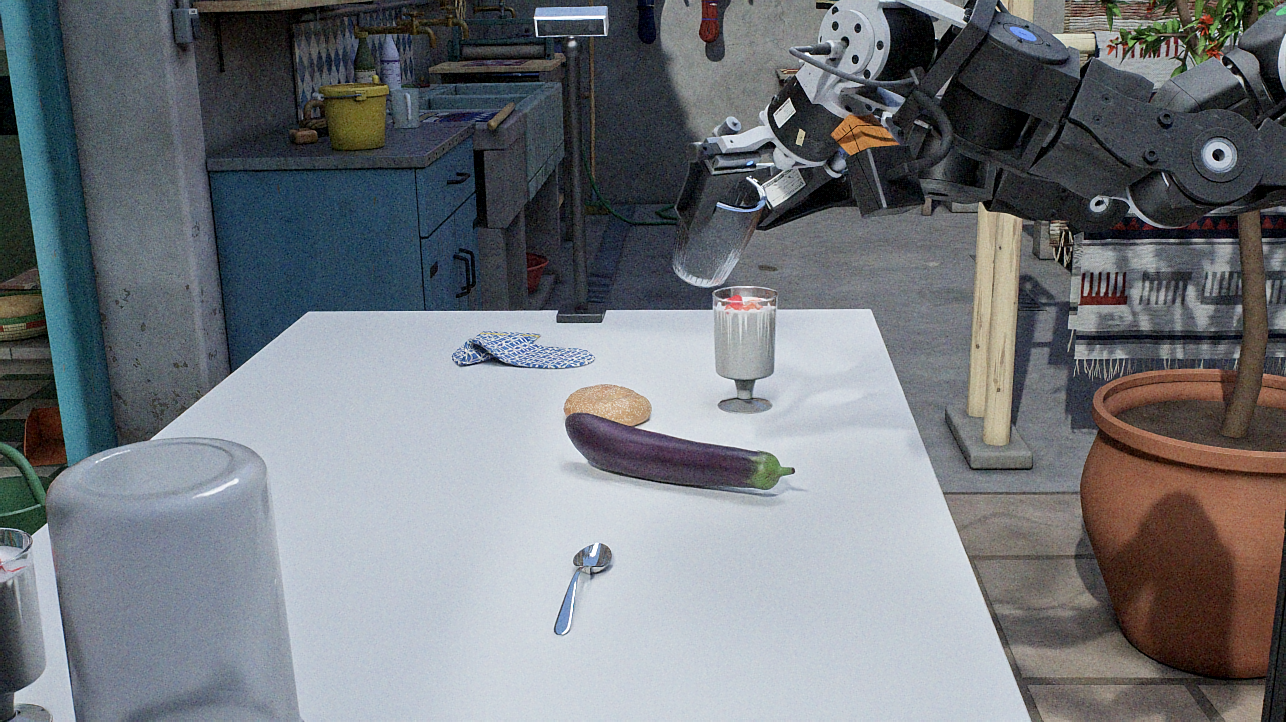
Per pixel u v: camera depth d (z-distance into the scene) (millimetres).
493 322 1758
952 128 847
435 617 957
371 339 1690
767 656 893
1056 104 831
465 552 1064
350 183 3201
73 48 2991
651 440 1188
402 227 3226
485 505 1156
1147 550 2337
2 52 5298
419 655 904
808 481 1194
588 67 7225
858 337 1650
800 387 1460
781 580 1003
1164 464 2306
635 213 7139
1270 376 2609
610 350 1618
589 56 7081
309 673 884
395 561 1050
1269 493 2231
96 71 3003
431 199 3276
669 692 851
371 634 934
